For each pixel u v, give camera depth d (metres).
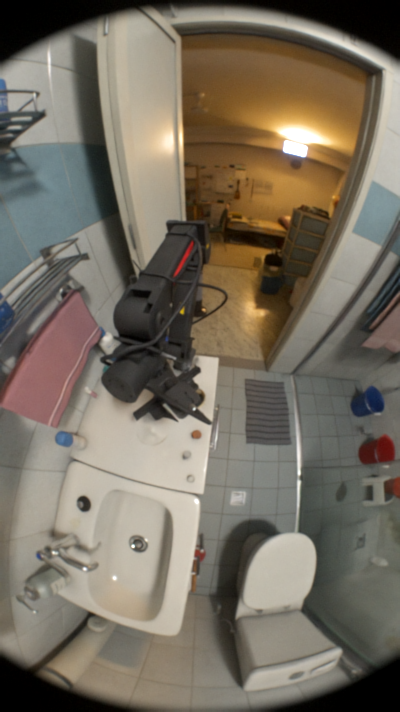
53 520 0.265
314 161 1.948
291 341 1.118
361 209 0.375
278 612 0.253
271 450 1.127
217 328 1.814
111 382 0.212
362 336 0.940
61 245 0.289
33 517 0.207
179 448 0.422
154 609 0.168
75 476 0.354
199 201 3.178
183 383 0.266
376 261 0.509
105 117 0.114
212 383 0.533
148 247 0.433
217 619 0.305
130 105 0.115
